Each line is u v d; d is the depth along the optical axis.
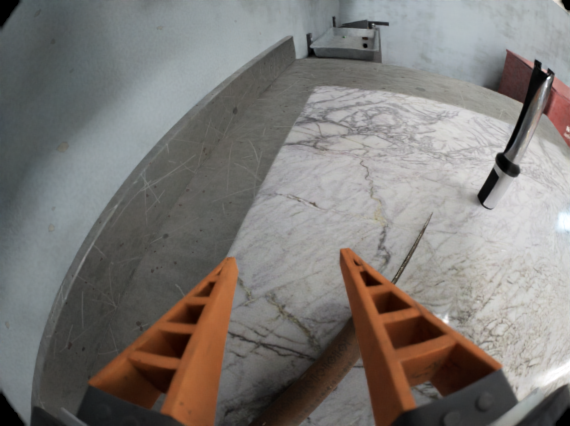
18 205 0.082
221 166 0.267
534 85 0.086
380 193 0.212
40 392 0.057
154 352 0.053
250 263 0.186
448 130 0.262
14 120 0.065
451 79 0.378
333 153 0.253
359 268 0.081
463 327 0.127
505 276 0.139
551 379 0.059
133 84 0.166
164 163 0.213
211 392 0.050
